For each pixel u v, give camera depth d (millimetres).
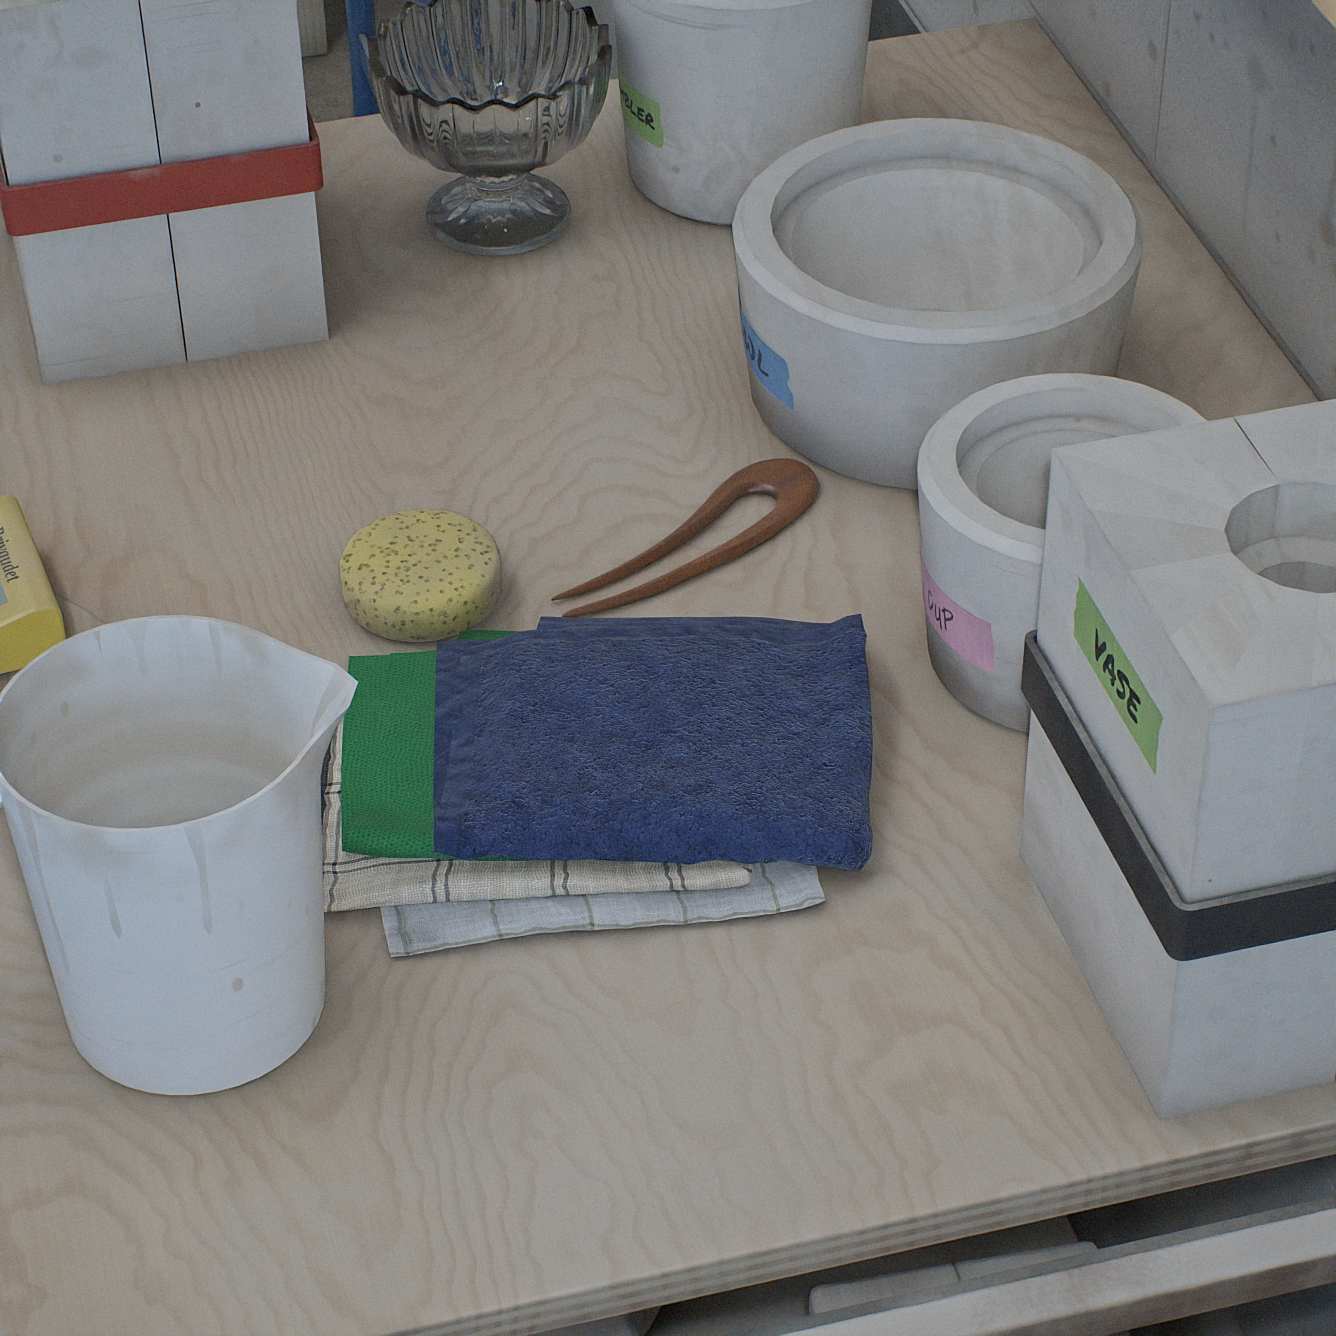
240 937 1102
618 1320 1521
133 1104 1149
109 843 1058
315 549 1396
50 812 1152
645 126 1573
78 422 1471
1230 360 1496
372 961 1202
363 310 1539
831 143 1474
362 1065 1162
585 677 1282
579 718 1263
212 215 1461
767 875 1227
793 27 1512
